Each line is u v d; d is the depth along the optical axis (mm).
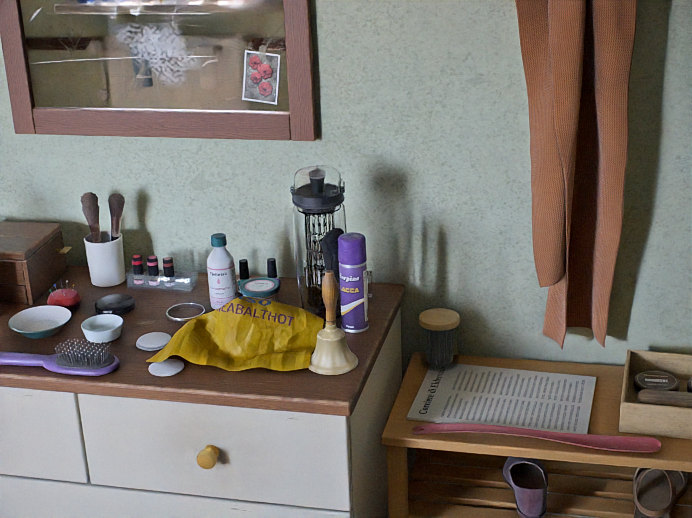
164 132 2039
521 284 2012
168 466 1776
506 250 1994
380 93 1939
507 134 1914
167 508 1809
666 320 1974
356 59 1927
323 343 1724
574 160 1788
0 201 2204
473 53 1875
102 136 2097
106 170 2122
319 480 1718
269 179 2050
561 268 1857
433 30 1877
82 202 2073
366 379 1738
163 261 2043
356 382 1694
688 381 1891
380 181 2001
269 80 1961
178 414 1733
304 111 1961
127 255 2182
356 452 1740
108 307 1958
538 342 2047
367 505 1849
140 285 2087
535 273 1998
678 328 1974
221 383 1708
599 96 1759
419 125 1945
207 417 1722
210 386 1701
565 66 1720
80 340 1872
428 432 1804
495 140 1923
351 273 1819
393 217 2021
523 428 1787
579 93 1742
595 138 1830
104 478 1816
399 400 1921
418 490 2013
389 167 1987
